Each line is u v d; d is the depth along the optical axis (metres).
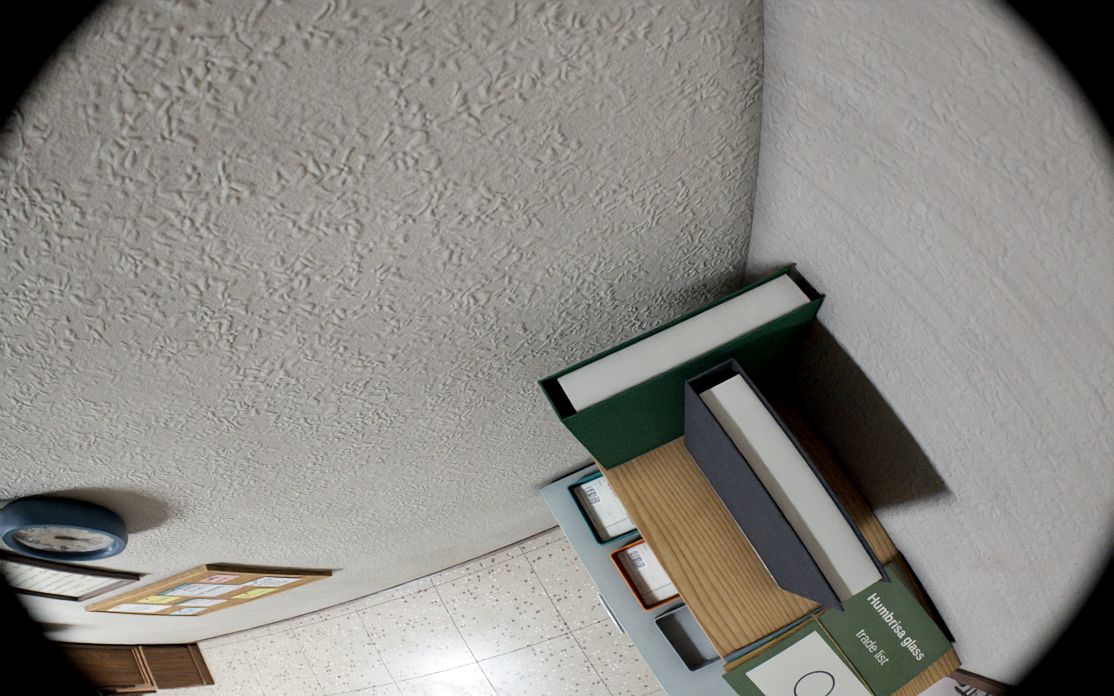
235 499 0.624
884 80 0.240
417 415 0.626
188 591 0.921
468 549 1.630
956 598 0.460
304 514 0.774
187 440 0.459
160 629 1.339
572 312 0.564
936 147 0.239
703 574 0.658
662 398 0.546
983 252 0.252
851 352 0.503
